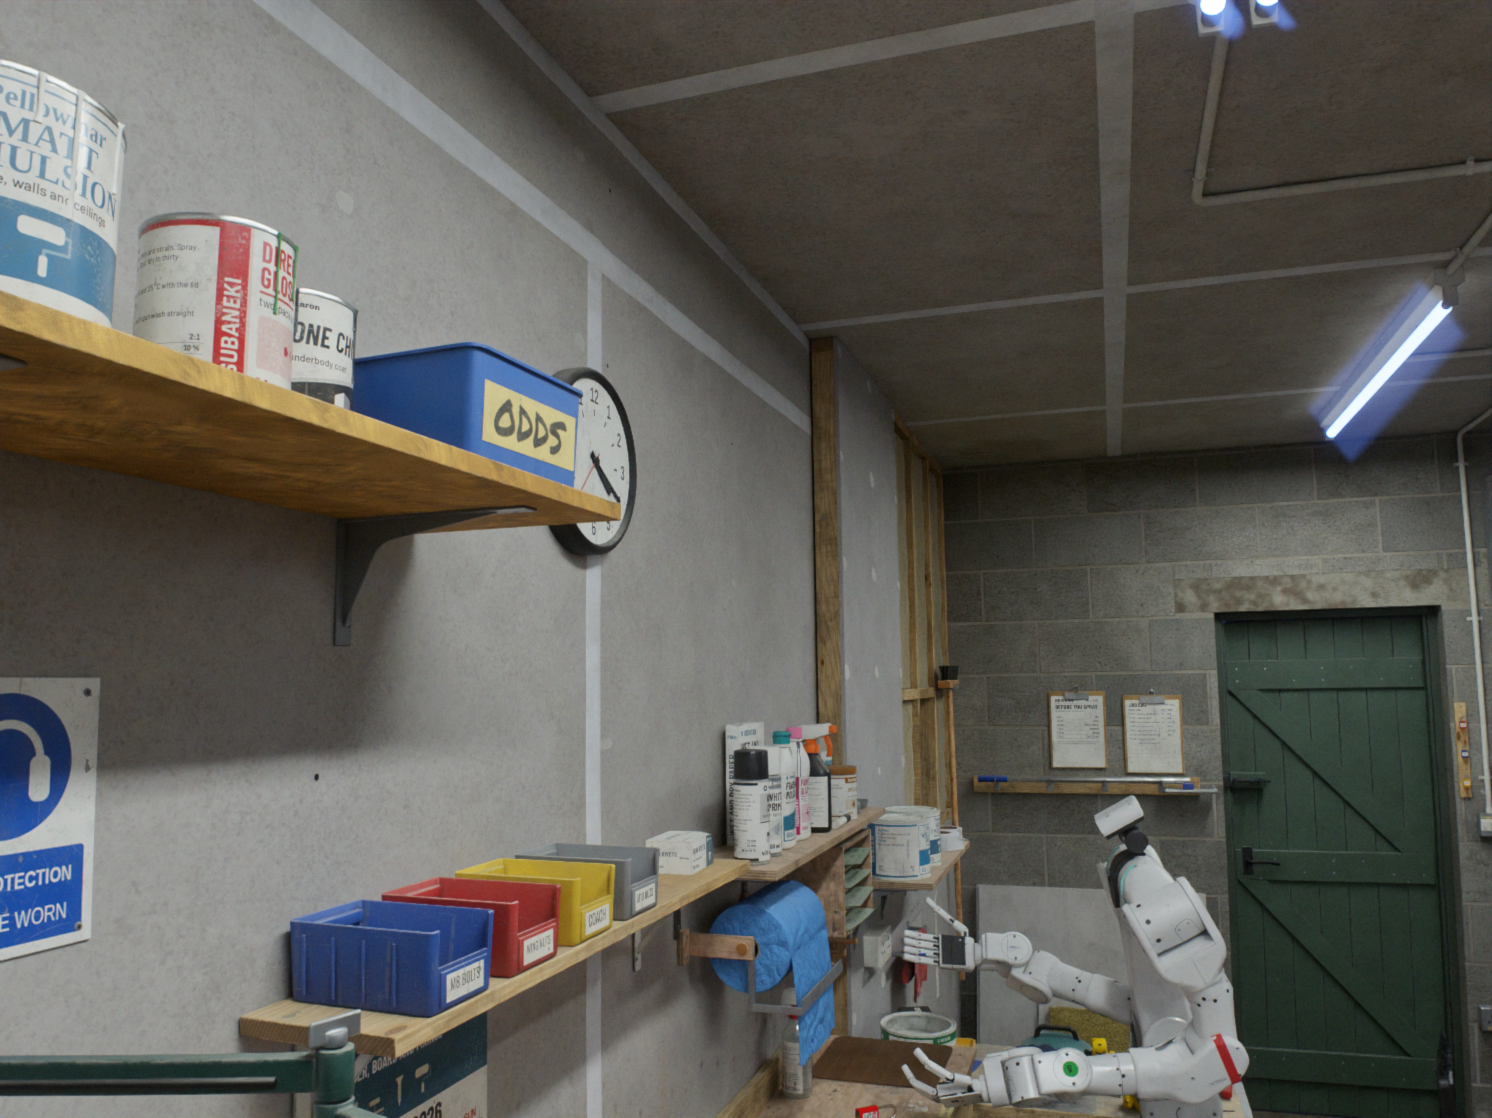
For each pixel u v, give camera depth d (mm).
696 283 2135
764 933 1892
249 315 728
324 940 971
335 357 880
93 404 637
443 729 1258
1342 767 4317
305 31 1079
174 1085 580
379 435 762
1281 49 1576
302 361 857
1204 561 4413
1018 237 2277
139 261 731
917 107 1748
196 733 913
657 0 1459
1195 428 4072
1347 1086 4186
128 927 837
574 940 1186
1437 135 1827
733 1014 2134
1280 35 1540
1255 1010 4326
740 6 1476
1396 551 4179
